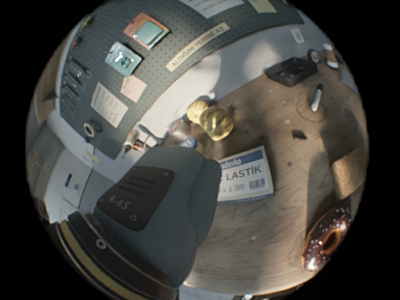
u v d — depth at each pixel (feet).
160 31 0.619
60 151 1.919
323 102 0.355
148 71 1.097
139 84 1.217
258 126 0.784
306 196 0.308
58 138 1.827
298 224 0.261
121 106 1.439
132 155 2.538
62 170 1.839
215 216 0.624
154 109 1.630
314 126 0.406
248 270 0.256
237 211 0.552
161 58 0.984
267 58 0.921
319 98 0.374
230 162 0.645
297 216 0.291
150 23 0.497
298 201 0.331
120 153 2.487
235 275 0.268
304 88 0.542
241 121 0.952
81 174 2.749
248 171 0.529
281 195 0.424
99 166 3.142
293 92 0.636
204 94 1.465
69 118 1.323
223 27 0.657
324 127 0.334
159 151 0.283
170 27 0.660
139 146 1.673
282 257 0.198
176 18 0.559
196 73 1.228
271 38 0.644
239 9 0.373
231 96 1.329
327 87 0.302
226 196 0.535
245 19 0.493
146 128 1.916
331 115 0.283
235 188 0.527
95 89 1.088
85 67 0.695
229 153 0.855
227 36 0.754
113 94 1.254
